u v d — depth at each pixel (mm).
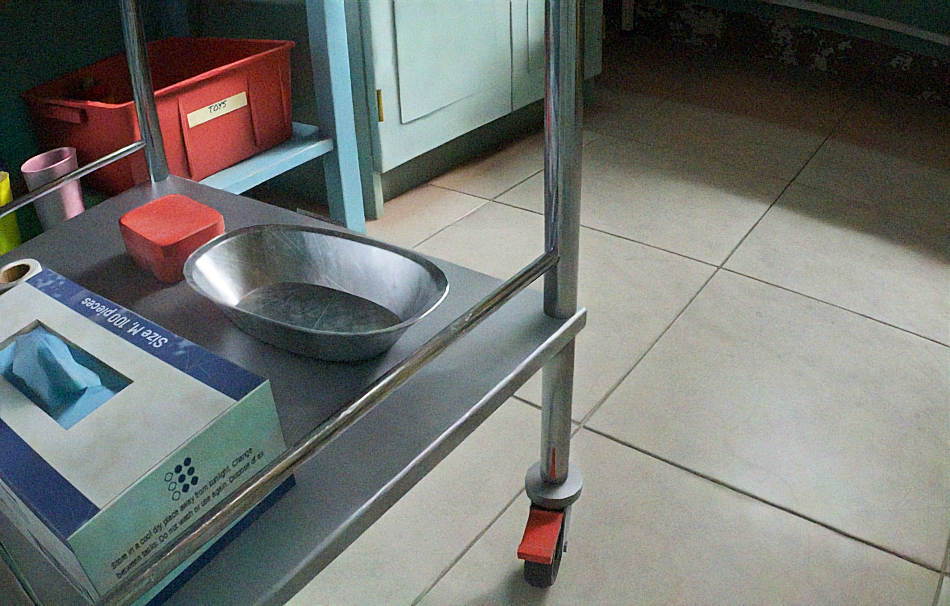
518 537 668
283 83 960
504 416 804
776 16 2042
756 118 1624
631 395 826
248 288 531
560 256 470
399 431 411
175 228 553
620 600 606
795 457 735
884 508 667
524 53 1341
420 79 1130
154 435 308
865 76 1967
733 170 1355
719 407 804
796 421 780
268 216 643
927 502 667
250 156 969
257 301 521
